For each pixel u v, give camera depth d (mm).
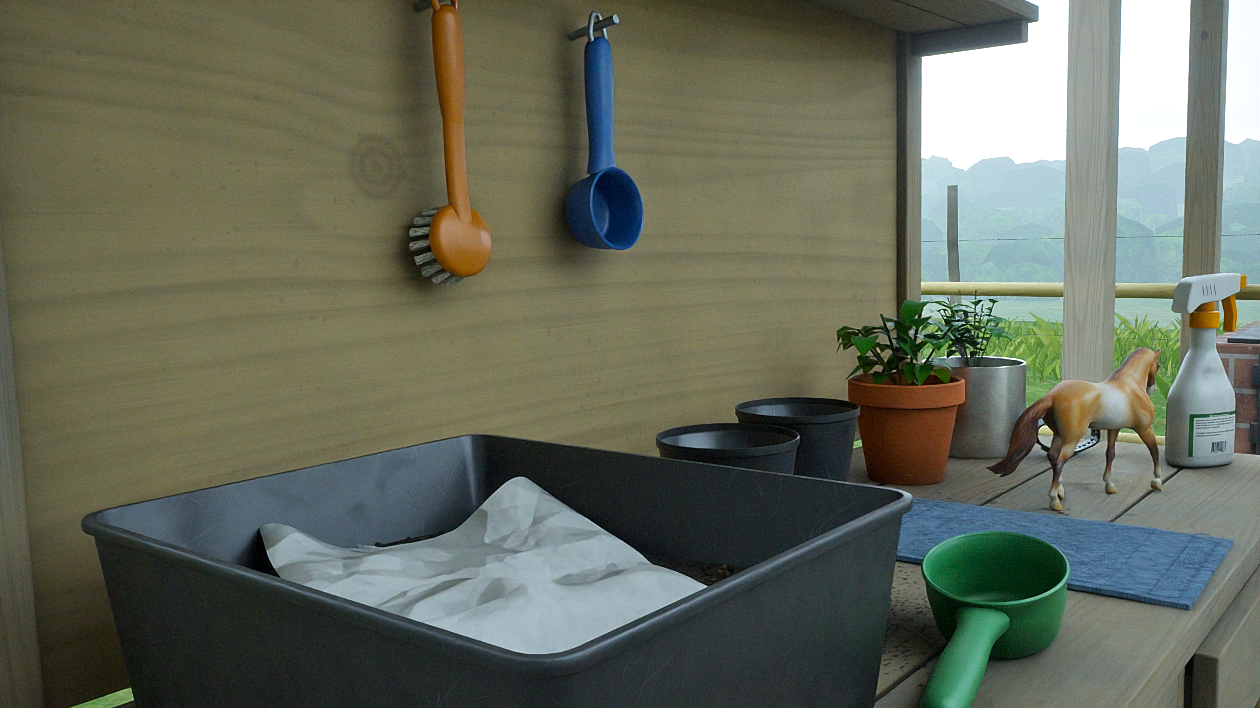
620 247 974
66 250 653
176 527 624
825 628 528
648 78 1080
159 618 550
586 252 1021
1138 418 1114
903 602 820
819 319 1373
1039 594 752
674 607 412
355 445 826
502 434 947
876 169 1475
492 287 929
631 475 710
